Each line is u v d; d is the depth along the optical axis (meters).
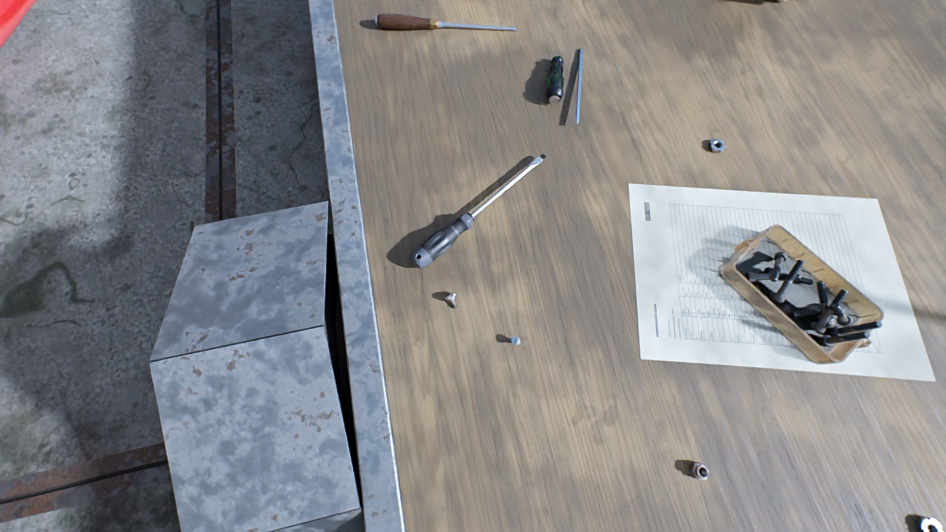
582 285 0.649
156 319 1.142
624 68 0.803
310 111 1.392
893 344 0.622
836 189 0.714
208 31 1.509
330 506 0.521
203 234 0.644
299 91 1.420
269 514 0.515
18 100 1.391
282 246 0.616
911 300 0.646
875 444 0.574
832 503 0.549
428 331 0.621
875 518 0.544
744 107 0.773
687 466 0.561
